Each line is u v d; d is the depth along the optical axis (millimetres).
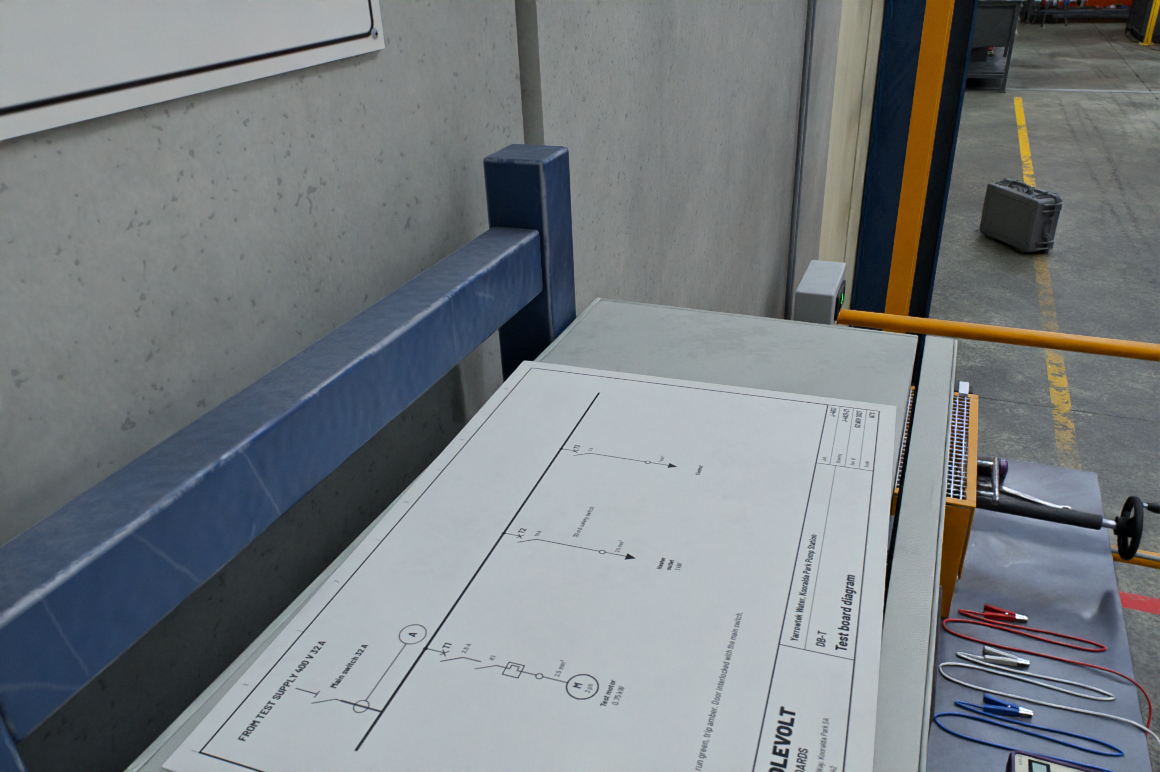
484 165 514
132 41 320
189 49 344
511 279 492
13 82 282
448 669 305
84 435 329
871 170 3338
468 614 329
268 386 351
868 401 461
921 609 323
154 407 358
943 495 385
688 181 1050
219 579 407
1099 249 5020
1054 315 4246
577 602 333
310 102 417
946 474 399
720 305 1313
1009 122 8012
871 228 3443
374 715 289
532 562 355
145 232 341
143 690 374
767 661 303
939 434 430
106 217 324
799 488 393
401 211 501
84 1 300
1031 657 1336
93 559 260
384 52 465
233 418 328
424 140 512
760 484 397
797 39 1581
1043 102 8745
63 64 297
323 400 351
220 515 306
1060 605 1431
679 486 398
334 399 357
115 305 334
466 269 461
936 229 3351
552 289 537
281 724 287
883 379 482
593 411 462
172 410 367
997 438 3292
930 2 2267
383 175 480
